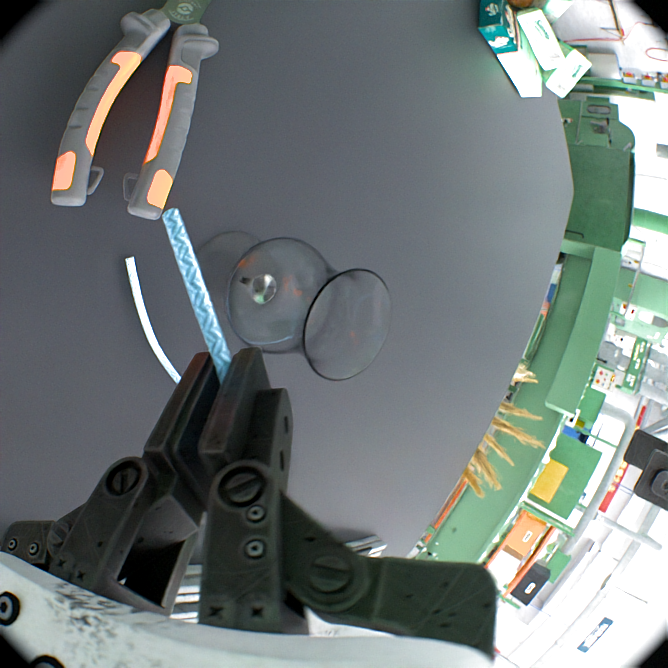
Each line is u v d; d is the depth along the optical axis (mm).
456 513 1494
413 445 473
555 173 602
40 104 87
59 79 87
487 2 249
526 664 4343
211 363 83
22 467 132
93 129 101
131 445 188
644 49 1130
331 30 174
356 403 338
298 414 287
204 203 175
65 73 88
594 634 1811
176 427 62
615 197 1273
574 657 2732
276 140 189
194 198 170
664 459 112
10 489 126
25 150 93
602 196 1333
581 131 1682
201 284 78
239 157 178
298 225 224
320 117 202
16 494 129
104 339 160
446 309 401
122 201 143
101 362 162
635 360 2575
